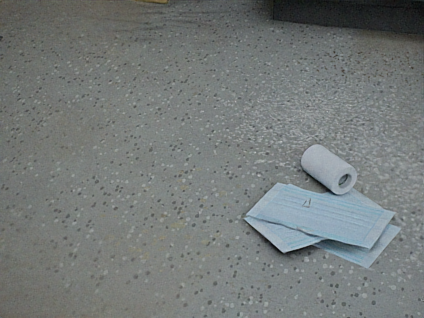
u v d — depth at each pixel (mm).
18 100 1456
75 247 1152
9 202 1231
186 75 1522
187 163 1307
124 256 1138
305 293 1080
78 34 1650
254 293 1081
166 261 1129
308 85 1492
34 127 1389
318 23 1675
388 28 1648
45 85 1496
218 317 1048
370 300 1070
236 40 1627
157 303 1067
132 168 1297
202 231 1178
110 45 1613
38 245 1156
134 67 1546
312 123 1395
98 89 1484
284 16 1683
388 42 1618
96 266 1122
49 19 1702
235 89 1482
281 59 1567
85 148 1340
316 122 1397
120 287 1090
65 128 1386
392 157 1317
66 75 1523
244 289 1087
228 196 1241
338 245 1153
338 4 1644
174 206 1222
